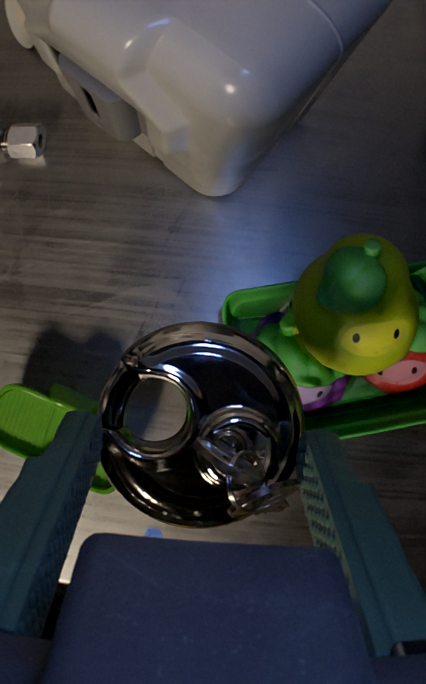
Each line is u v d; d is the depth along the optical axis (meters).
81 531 0.326
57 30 0.160
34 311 0.323
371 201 0.320
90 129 0.320
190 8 0.149
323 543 0.140
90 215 0.321
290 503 0.324
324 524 0.139
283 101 0.163
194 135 0.201
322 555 0.067
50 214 0.321
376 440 0.323
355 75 0.318
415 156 0.319
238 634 0.053
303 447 0.178
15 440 0.302
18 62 0.319
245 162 0.226
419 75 0.317
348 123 0.319
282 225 0.320
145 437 0.324
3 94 0.319
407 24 0.317
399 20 0.316
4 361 0.323
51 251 0.322
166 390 0.323
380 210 0.320
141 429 0.324
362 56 0.317
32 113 0.320
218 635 0.053
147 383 0.323
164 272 0.322
